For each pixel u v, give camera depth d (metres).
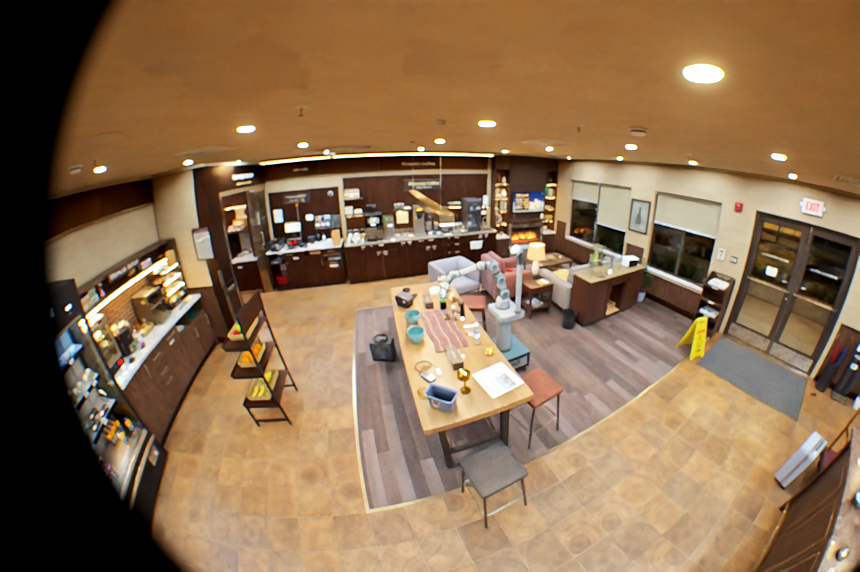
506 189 6.873
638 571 0.783
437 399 1.442
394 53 0.558
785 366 2.528
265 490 0.947
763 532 0.657
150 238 1.393
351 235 5.240
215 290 2.288
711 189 3.709
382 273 5.318
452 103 1.178
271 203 4.243
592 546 1.066
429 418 1.422
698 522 1.036
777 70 0.359
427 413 1.460
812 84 0.329
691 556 0.764
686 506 1.221
